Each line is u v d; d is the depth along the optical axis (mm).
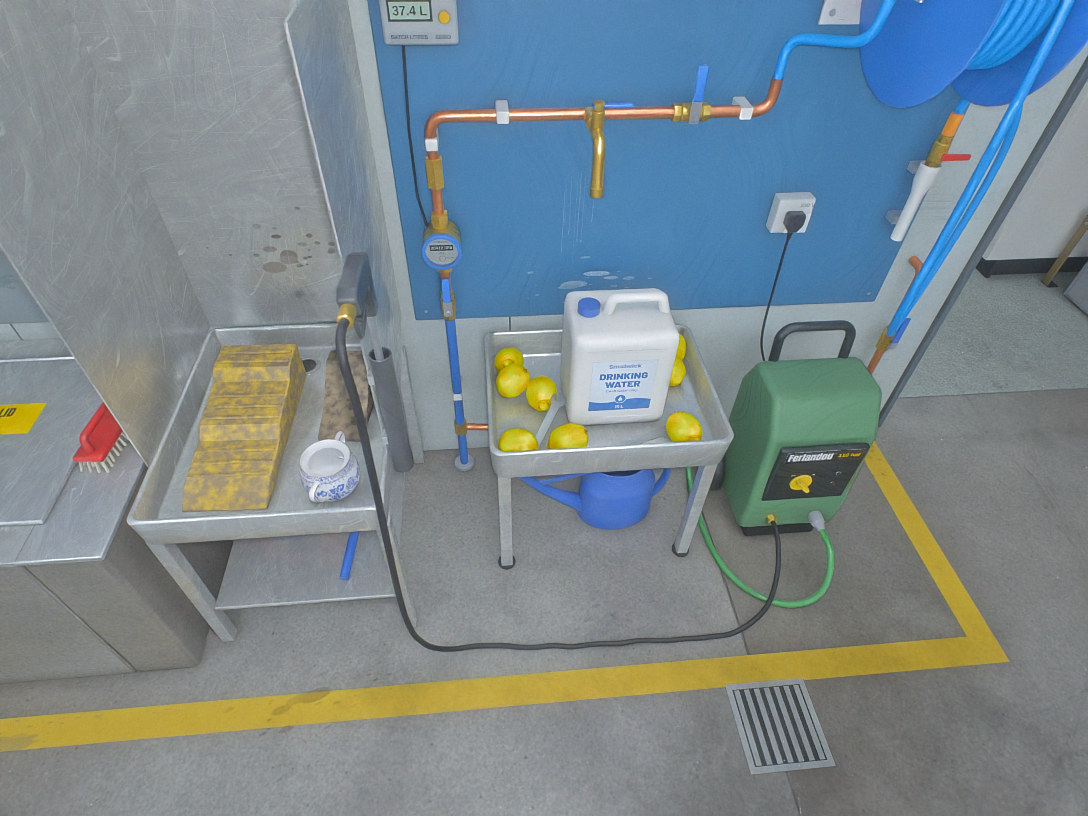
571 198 1404
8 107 925
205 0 1085
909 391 2217
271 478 1291
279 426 1349
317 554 1548
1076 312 2562
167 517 1251
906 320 1661
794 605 1620
